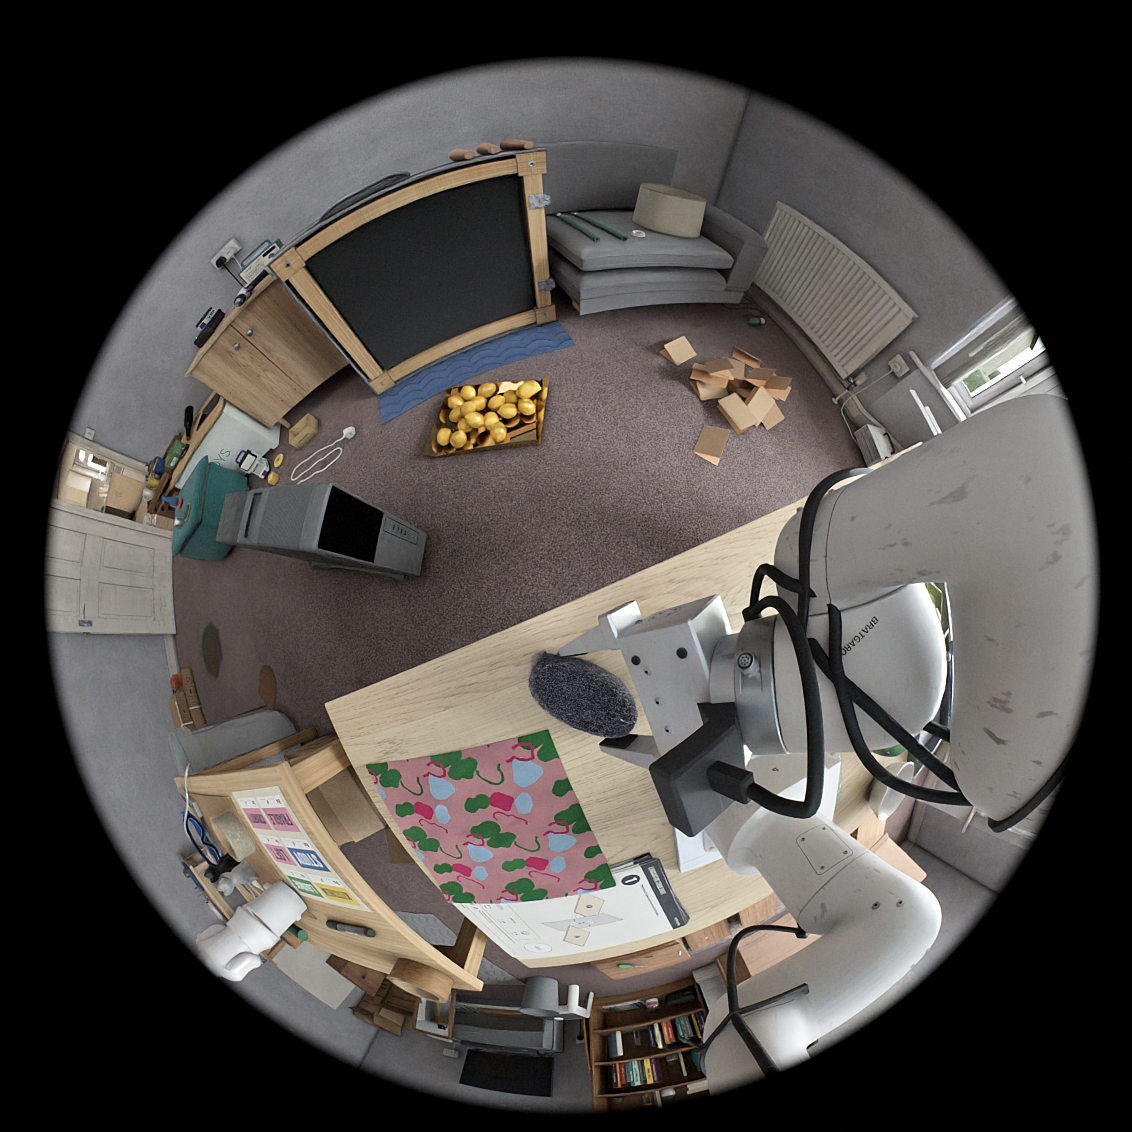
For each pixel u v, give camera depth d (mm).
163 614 789
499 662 278
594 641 212
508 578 927
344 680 899
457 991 664
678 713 158
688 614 152
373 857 822
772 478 953
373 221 269
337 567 863
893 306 326
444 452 965
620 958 647
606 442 963
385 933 163
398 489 956
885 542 51
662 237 589
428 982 122
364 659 906
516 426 970
